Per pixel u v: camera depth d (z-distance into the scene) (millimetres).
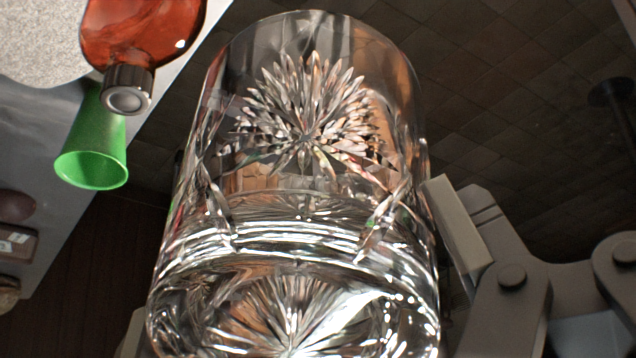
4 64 495
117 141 585
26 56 487
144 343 123
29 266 1100
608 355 84
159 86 626
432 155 2620
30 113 651
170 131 2337
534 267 86
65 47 482
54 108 646
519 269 86
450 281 3684
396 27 1871
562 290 86
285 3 1754
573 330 82
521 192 3005
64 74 516
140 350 121
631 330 71
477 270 95
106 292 2381
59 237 975
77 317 2246
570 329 82
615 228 1965
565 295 85
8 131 680
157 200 2751
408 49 1971
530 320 78
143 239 2618
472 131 2452
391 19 1837
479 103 2271
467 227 105
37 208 872
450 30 1891
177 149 2461
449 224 108
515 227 3430
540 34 1913
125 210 2628
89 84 613
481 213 112
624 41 1947
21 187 809
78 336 2210
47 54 487
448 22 1856
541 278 84
